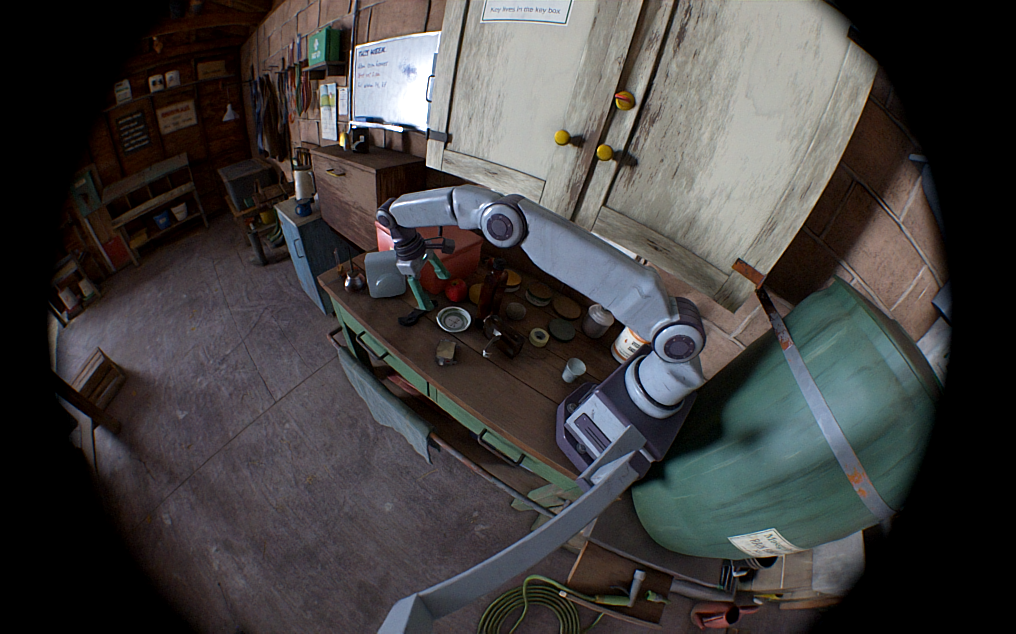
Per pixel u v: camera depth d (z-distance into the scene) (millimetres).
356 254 1581
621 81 305
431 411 1124
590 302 883
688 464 440
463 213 352
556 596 727
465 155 545
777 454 248
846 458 135
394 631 62
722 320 630
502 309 801
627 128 347
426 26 591
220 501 626
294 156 1575
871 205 212
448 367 611
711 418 434
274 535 648
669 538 443
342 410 1222
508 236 328
